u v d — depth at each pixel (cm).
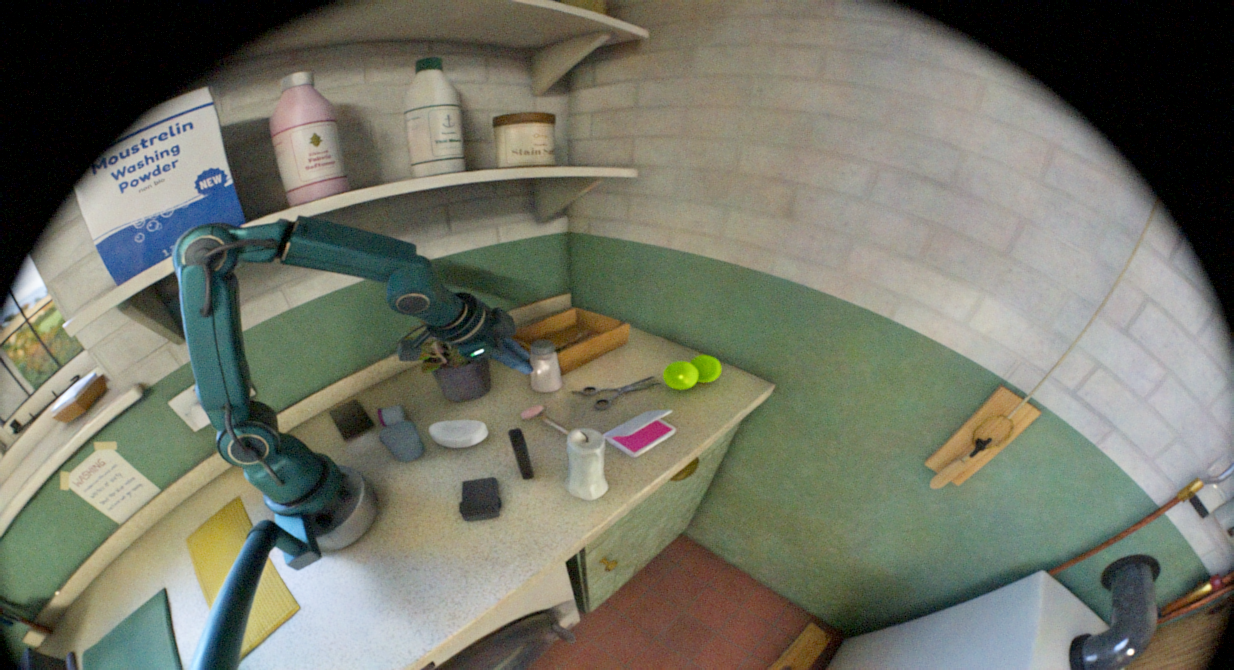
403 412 59.2
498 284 74.0
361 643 33.6
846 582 96.6
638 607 123.3
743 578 131.6
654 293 74.8
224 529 41.1
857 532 82.1
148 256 15.1
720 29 18.2
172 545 37.4
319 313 49.3
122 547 33.5
